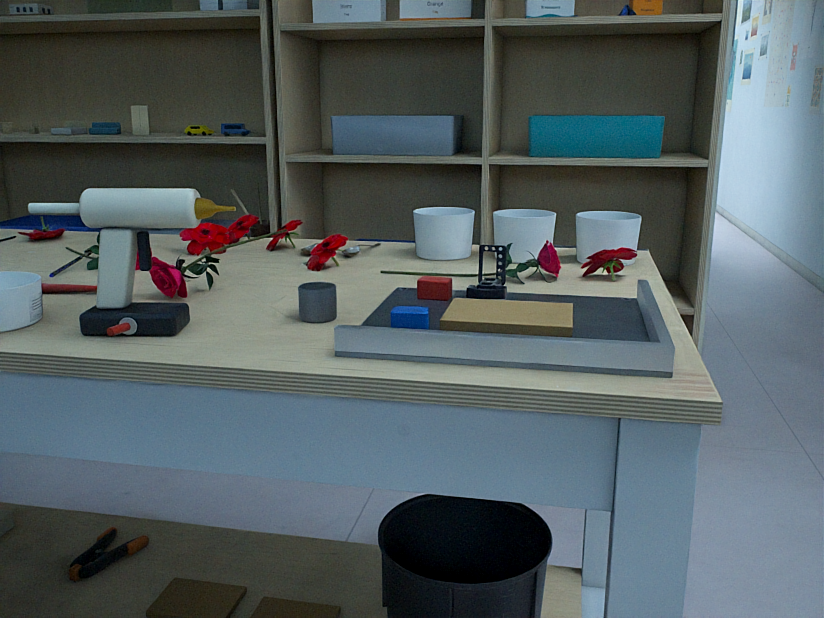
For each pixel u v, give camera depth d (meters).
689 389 0.670
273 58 2.204
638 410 0.659
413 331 0.739
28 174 2.796
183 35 2.551
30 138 2.379
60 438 0.833
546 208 2.450
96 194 0.801
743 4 6.907
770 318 3.851
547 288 1.039
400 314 0.806
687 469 0.689
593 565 1.400
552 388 0.673
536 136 2.110
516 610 0.982
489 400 0.685
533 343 0.715
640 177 2.369
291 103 2.256
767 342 3.464
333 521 1.982
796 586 1.712
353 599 1.349
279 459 0.784
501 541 1.164
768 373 3.065
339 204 2.586
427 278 0.959
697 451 0.683
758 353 3.311
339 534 1.922
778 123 5.521
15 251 1.310
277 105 2.192
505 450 0.731
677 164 2.016
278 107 2.193
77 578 1.399
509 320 0.820
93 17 2.241
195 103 2.601
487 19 2.021
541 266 1.090
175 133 2.556
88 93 2.670
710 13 2.081
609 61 2.305
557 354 0.713
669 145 2.329
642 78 2.298
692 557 1.822
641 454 0.695
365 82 2.468
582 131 2.082
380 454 0.759
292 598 1.352
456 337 0.729
